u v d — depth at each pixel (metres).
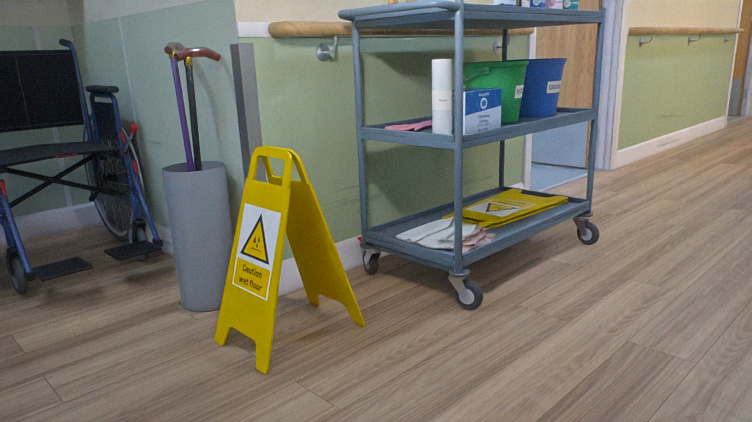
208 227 1.815
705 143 4.689
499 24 1.988
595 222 2.690
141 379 1.498
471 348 1.590
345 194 2.151
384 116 2.225
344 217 2.168
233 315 1.618
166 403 1.388
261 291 1.530
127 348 1.664
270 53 1.814
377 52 2.140
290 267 2.005
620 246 2.355
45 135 2.749
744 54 6.096
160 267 2.314
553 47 3.833
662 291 1.911
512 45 2.757
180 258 1.847
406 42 2.239
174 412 1.351
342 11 1.774
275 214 1.510
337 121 2.060
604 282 2.002
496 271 2.138
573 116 2.130
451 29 2.275
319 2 1.913
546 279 2.047
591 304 1.834
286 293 2.011
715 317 1.717
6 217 1.939
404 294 1.965
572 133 3.870
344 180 2.135
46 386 1.482
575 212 2.284
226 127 1.894
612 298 1.872
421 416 1.301
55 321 1.859
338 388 1.423
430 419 1.289
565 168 3.924
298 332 1.721
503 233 2.038
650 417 1.268
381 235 2.004
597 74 2.218
